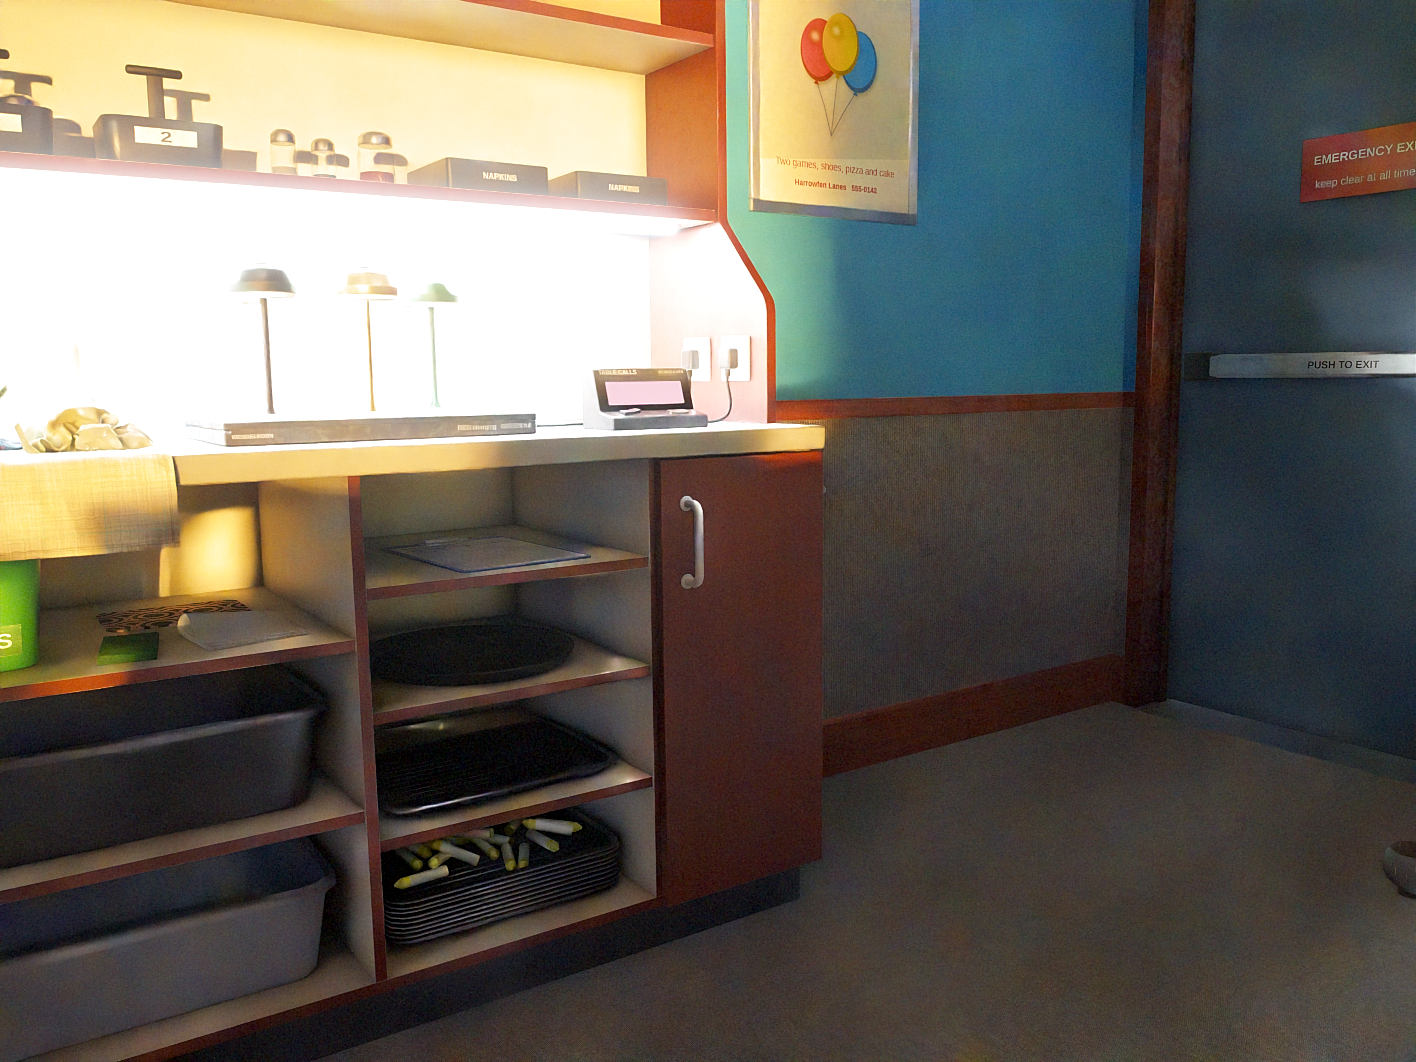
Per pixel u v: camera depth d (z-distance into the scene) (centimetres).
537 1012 180.8
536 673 182.8
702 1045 171.4
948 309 292.7
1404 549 286.0
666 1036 173.9
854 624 286.1
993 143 295.5
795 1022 177.3
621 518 192.7
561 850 197.5
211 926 158.4
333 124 201.5
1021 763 293.6
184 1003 158.8
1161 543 337.9
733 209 252.6
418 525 218.0
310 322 202.6
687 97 223.2
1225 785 276.1
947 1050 169.4
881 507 287.0
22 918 177.5
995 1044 170.7
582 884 191.4
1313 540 304.9
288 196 180.8
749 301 212.4
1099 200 321.3
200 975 159.1
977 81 290.0
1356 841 242.2
